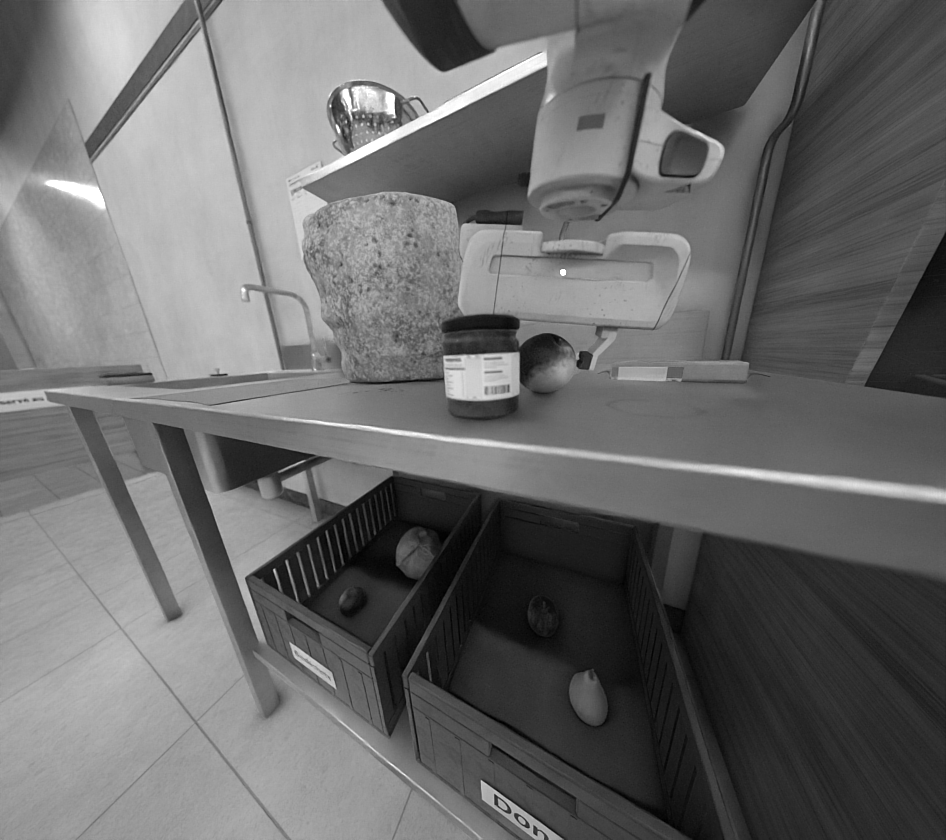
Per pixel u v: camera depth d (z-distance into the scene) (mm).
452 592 503
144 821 505
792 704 393
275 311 1209
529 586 719
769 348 485
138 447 744
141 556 826
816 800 349
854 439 125
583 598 678
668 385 302
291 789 534
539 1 116
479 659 555
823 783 341
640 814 255
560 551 759
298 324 1164
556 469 133
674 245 191
